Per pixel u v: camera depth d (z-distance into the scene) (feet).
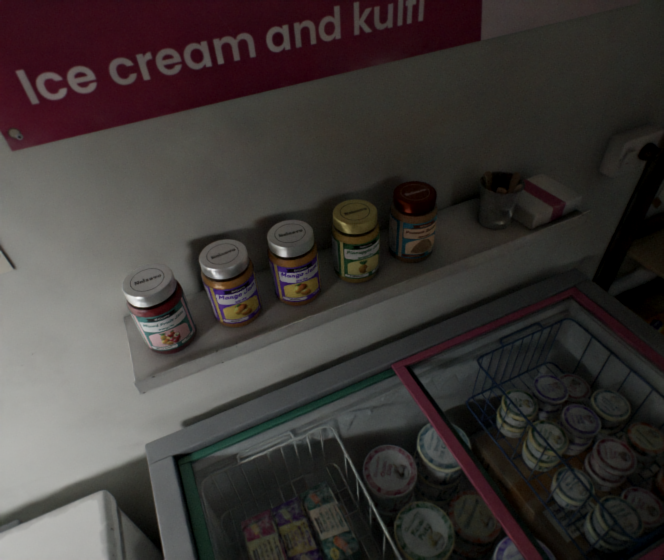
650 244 4.250
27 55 1.652
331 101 2.257
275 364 3.345
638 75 3.039
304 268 2.317
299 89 2.153
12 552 2.650
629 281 4.969
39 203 1.991
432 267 2.653
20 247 2.074
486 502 2.664
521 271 3.943
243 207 2.422
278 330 2.353
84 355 2.591
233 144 2.186
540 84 2.740
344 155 2.481
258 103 2.115
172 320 2.176
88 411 2.869
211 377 3.146
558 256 4.042
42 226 2.056
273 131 2.229
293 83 2.112
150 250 2.353
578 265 4.289
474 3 2.236
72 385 2.689
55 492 3.218
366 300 2.496
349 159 2.510
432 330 3.570
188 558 2.536
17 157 1.848
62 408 2.766
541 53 2.602
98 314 2.462
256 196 2.413
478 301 3.957
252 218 2.488
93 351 2.599
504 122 2.809
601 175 3.560
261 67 2.011
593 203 3.754
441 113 2.573
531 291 3.795
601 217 3.936
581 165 3.381
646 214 4.223
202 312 2.518
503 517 2.592
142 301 2.060
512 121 2.831
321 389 3.256
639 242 4.279
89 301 2.390
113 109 1.874
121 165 2.034
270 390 3.516
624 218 4.105
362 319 3.441
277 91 2.116
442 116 2.589
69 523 2.744
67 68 1.725
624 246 4.222
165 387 3.021
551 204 2.821
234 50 1.924
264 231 2.574
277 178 2.399
